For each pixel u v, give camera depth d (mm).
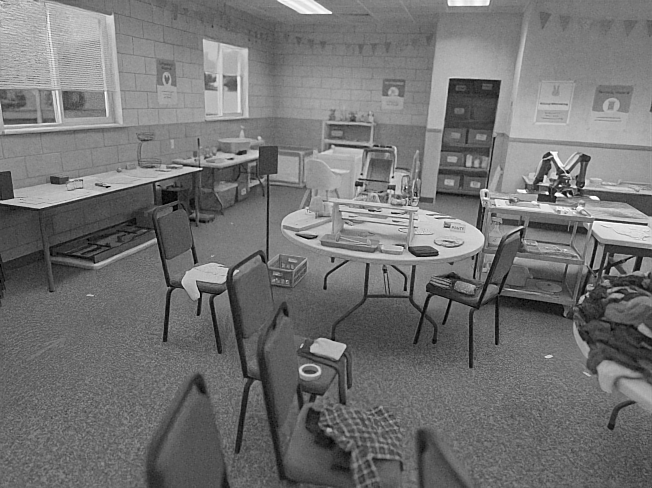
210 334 3321
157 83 5930
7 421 2375
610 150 6108
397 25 8471
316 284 4295
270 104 9393
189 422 1173
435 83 7441
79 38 4717
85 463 2134
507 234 2804
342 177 6811
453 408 2642
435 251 2903
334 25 8783
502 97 7220
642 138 5969
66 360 2925
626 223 4022
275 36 9156
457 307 3952
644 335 1773
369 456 1578
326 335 3384
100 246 4776
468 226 3656
